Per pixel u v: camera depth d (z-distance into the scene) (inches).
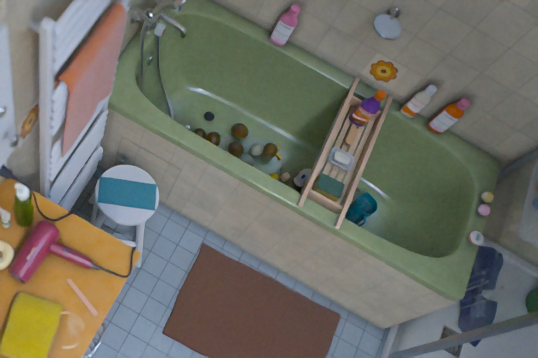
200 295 102.71
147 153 95.68
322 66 95.75
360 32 87.99
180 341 99.21
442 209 97.06
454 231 90.47
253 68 101.99
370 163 105.44
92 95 67.78
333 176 90.46
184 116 108.61
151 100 105.30
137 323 99.87
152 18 80.70
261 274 105.29
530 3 70.60
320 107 101.50
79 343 63.92
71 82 57.81
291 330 102.48
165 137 88.25
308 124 105.94
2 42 37.36
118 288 66.63
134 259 68.08
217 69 105.88
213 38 100.11
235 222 100.00
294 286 105.76
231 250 106.73
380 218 105.94
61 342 63.72
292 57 95.91
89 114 71.12
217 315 101.81
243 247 106.20
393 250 85.28
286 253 99.84
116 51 67.13
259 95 106.34
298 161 108.43
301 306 104.14
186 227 107.24
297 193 86.65
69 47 53.21
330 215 86.01
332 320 103.86
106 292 66.29
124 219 87.38
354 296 100.02
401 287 89.83
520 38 75.11
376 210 100.90
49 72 52.44
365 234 85.63
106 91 73.60
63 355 63.26
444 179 97.03
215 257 105.36
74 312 65.05
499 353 103.96
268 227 95.70
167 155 93.16
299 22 92.44
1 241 65.87
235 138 108.51
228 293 103.47
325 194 88.21
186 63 106.49
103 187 88.65
